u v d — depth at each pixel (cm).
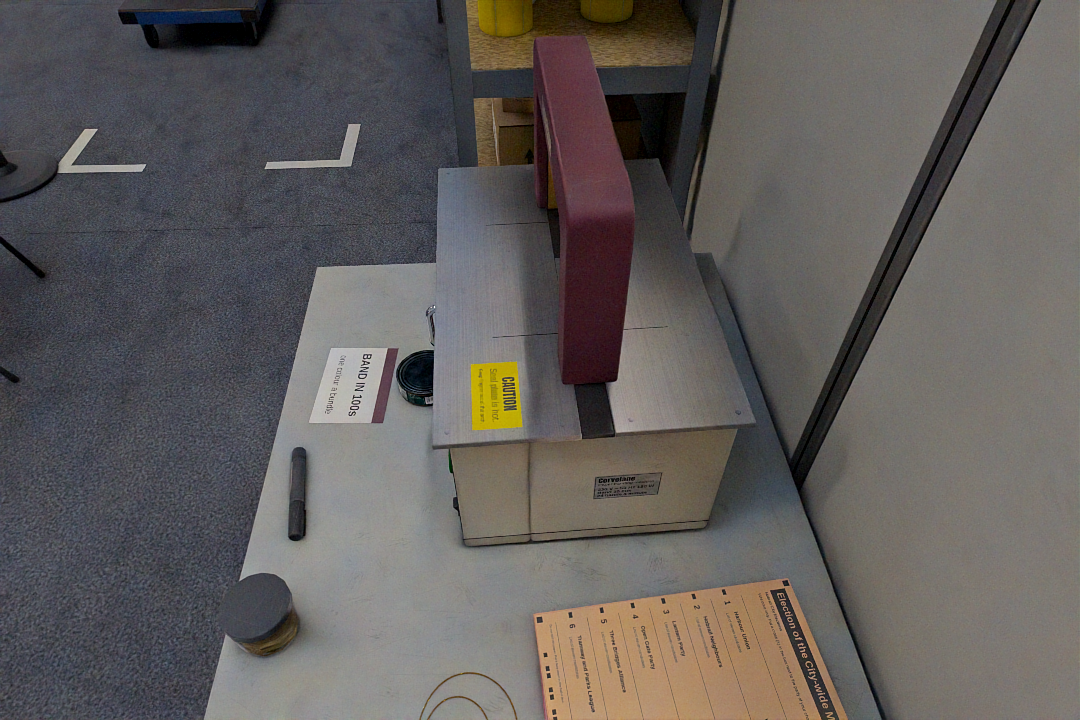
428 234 246.0
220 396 195.5
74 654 148.2
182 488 175.3
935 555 67.6
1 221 249.5
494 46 127.6
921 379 68.4
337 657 78.4
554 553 86.9
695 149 134.9
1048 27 51.4
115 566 161.3
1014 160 55.1
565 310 66.8
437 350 78.2
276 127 295.1
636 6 140.1
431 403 102.1
